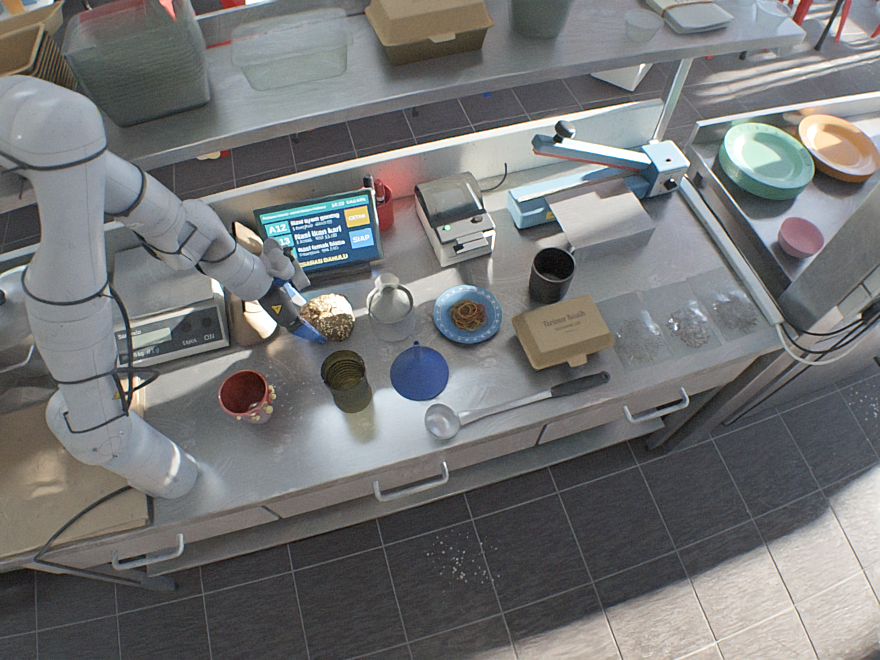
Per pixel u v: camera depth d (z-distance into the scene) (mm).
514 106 2731
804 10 2795
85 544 905
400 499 1545
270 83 783
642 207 1250
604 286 1142
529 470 1576
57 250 499
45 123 422
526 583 1620
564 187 1205
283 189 1158
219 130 733
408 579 1639
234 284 860
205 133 732
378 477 1042
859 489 1699
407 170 1215
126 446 782
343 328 1083
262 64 810
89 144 467
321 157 2584
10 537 895
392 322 1021
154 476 843
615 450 1820
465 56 799
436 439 987
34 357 1020
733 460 1781
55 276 515
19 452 978
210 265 824
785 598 1546
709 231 1202
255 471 967
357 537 1708
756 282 1115
